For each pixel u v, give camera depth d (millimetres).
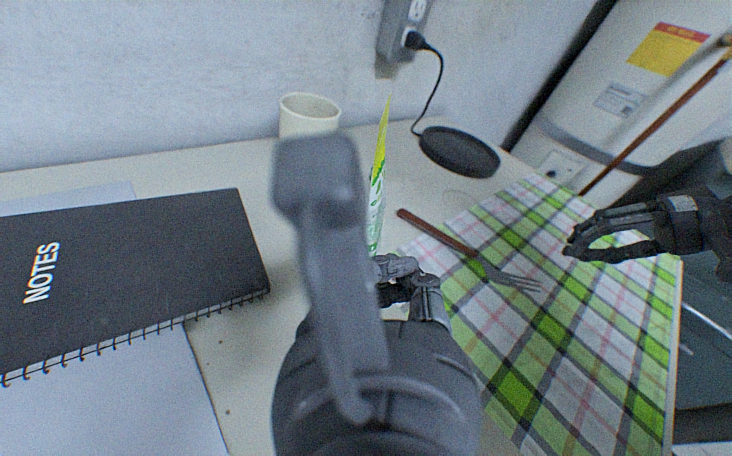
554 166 976
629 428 233
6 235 206
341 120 516
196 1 276
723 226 187
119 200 266
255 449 166
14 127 255
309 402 53
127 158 316
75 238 218
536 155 1029
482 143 590
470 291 299
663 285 403
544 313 303
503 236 390
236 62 336
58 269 198
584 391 247
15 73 234
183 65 305
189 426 163
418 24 425
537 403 228
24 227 214
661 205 211
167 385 174
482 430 204
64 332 172
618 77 783
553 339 281
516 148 1155
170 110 326
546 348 271
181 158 339
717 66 612
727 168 702
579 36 991
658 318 346
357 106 518
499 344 260
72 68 253
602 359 277
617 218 225
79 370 168
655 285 397
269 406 182
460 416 55
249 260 243
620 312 335
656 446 227
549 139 979
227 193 296
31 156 275
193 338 200
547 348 271
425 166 487
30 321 172
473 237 371
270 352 206
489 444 199
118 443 151
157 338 191
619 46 774
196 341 199
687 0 650
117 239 226
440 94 670
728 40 611
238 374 191
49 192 258
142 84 293
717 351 836
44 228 217
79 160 302
